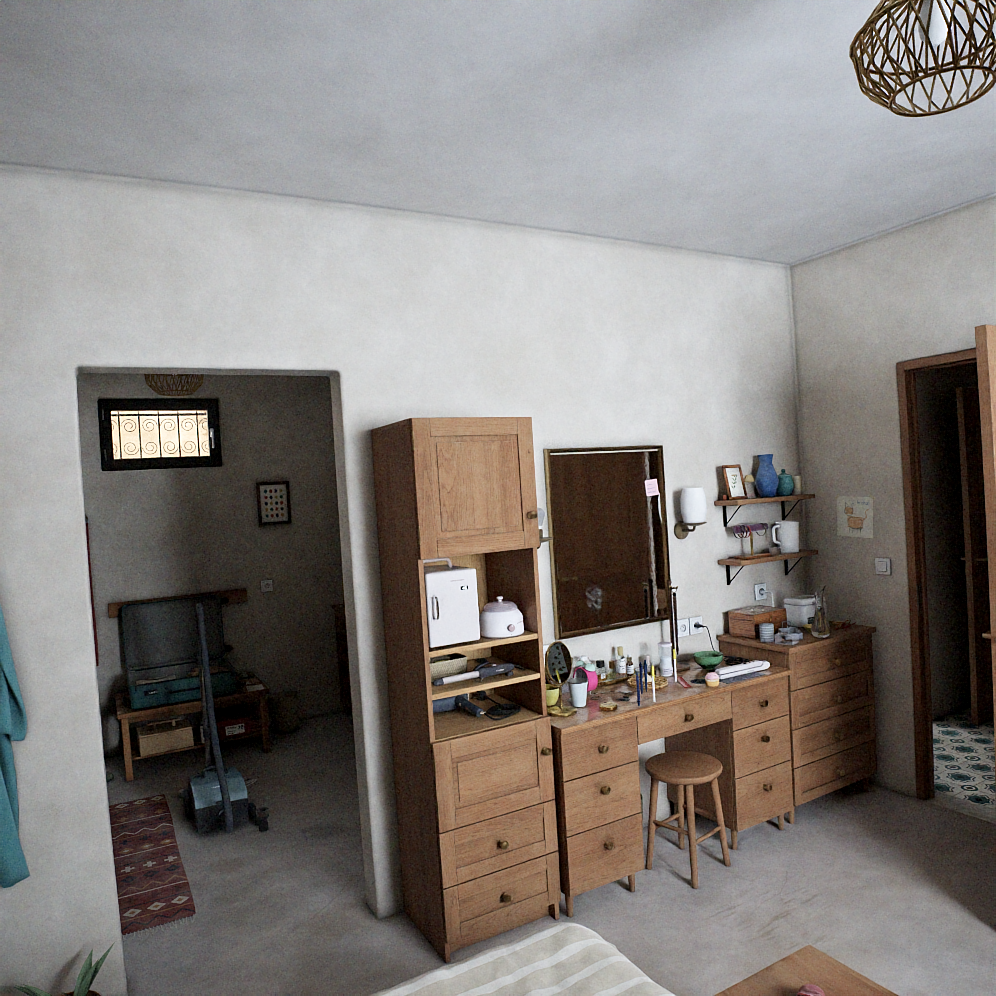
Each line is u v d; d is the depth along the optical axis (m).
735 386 3.856
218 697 4.742
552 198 2.934
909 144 2.586
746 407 3.892
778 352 4.022
